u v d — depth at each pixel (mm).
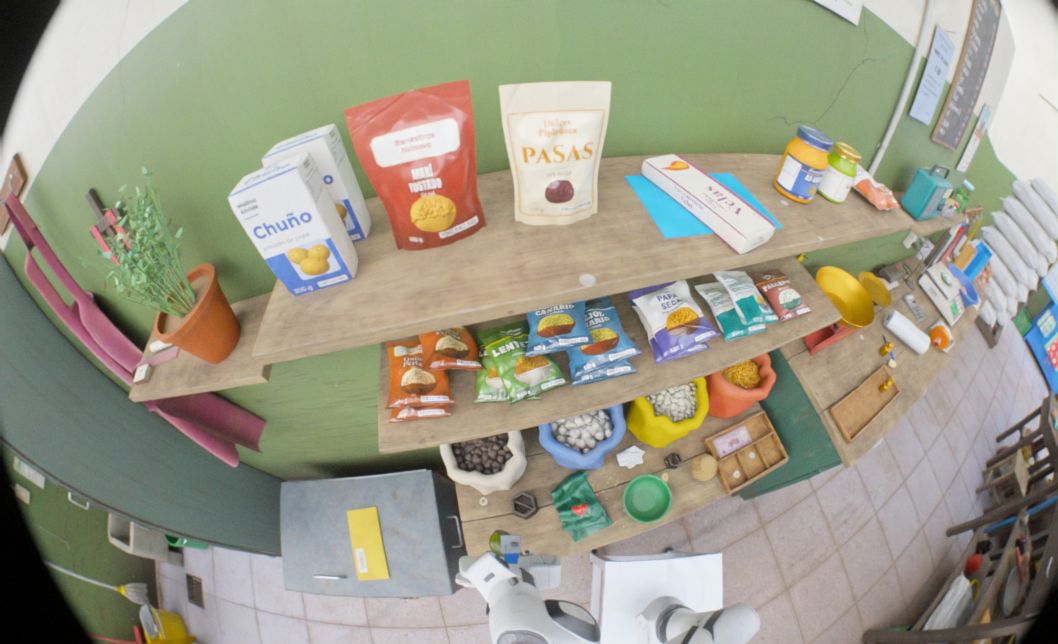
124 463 352
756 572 1075
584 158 305
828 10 300
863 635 629
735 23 329
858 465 1330
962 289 1154
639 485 895
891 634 471
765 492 1095
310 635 780
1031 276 1104
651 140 463
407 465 1327
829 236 363
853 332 960
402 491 1011
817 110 462
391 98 226
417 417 516
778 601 946
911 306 1020
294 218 233
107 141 136
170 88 169
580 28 317
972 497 859
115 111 122
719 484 885
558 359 613
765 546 1154
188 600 579
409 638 898
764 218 337
